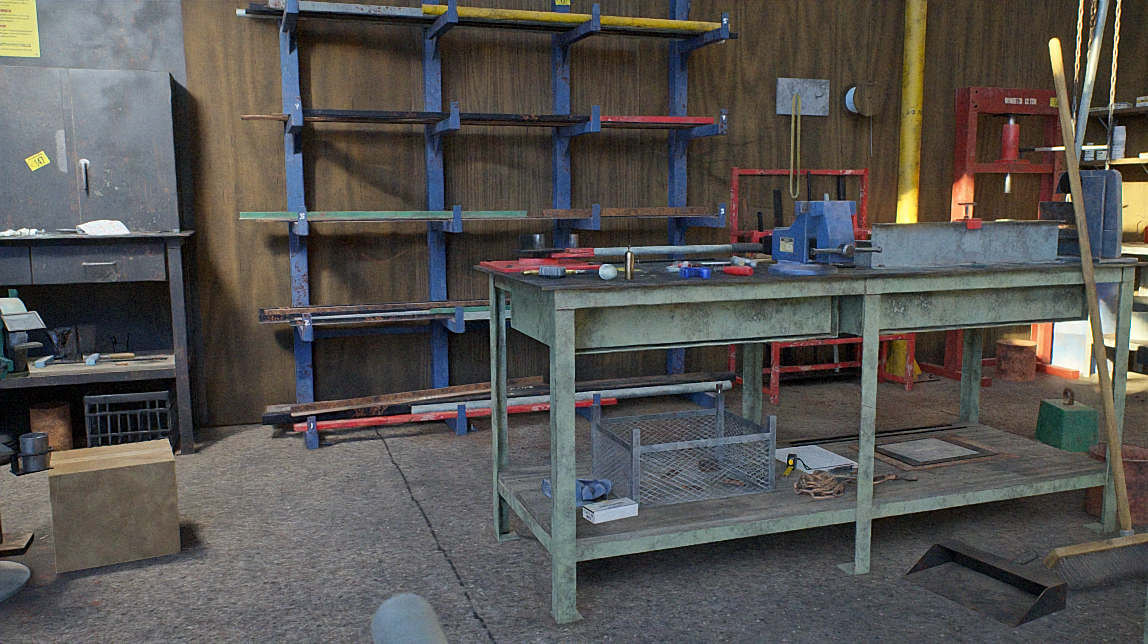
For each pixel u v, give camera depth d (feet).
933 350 19.020
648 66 16.133
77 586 8.590
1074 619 7.818
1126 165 18.753
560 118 13.995
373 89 14.628
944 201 18.633
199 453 13.039
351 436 13.921
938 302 9.155
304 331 12.973
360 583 8.623
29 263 12.049
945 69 18.234
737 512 8.396
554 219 15.801
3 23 12.834
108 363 12.837
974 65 18.456
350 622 7.834
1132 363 18.851
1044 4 18.846
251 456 12.874
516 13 13.755
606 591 8.420
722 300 7.928
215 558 9.240
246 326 14.440
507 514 9.826
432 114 13.341
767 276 8.063
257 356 14.553
